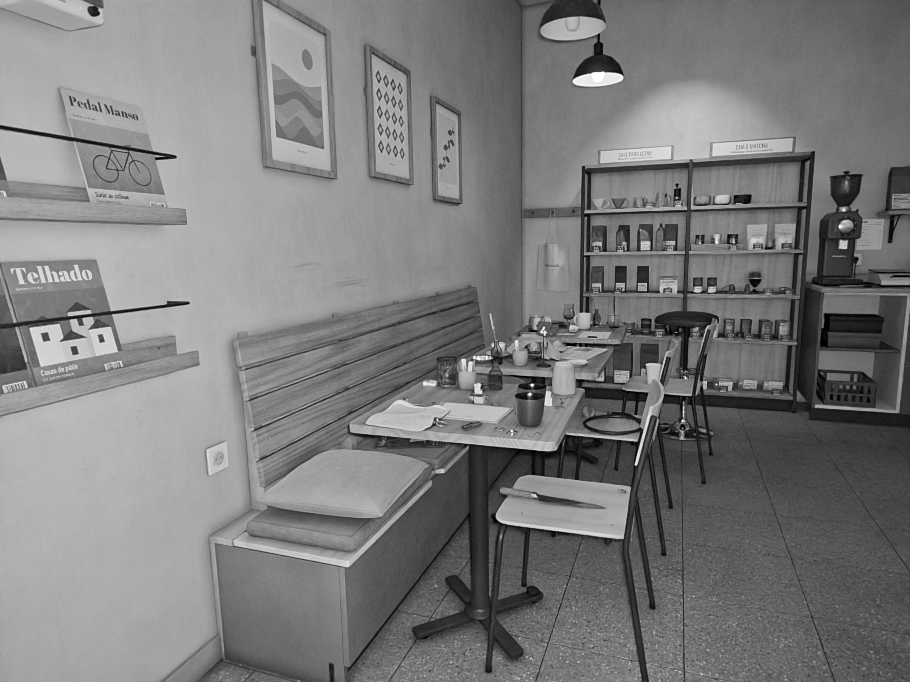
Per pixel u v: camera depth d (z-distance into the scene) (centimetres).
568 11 224.5
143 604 155.5
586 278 497.2
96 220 129.4
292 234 209.4
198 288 169.2
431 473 217.5
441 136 332.0
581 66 304.3
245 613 176.1
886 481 306.1
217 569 177.1
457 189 358.9
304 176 214.8
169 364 149.6
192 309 167.4
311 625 168.1
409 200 298.7
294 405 202.7
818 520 264.9
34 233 125.6
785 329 429.6
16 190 120.7
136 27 147.0
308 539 167.6
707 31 442.7
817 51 421.5
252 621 175.6
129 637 151.8
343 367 233.5
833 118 424.5
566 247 501.5
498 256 450.1
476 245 400.2
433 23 318.4
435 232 332.1
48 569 131.2
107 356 136.4
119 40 142.7
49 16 118.3
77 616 138.1
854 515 269.1
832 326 400.7
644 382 337.8
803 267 413.7
